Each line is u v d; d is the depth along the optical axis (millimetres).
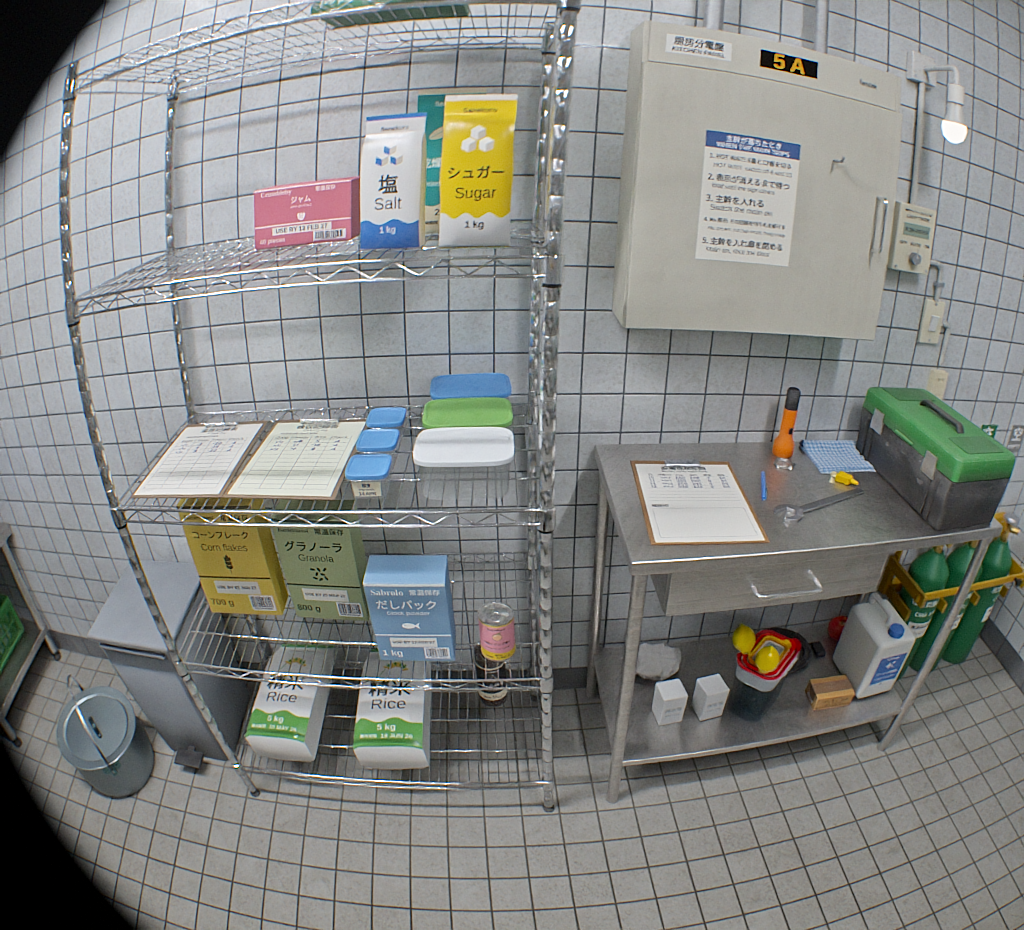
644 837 1386
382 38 984
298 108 1016
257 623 1580
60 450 1214
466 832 1353
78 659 1510
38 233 937
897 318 1463
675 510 1239
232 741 1410
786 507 1265
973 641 1906
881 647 1496
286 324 1229
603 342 1379
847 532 1205
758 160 1098
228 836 1150
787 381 1496
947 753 1587
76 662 1494
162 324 1155
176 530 1400
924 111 1211
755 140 1078
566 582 1666
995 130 1246
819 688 1578
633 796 1509
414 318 1282
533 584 1503
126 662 1142
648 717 1542
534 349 1315
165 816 1123
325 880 1125
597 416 1459
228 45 897
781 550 1141
